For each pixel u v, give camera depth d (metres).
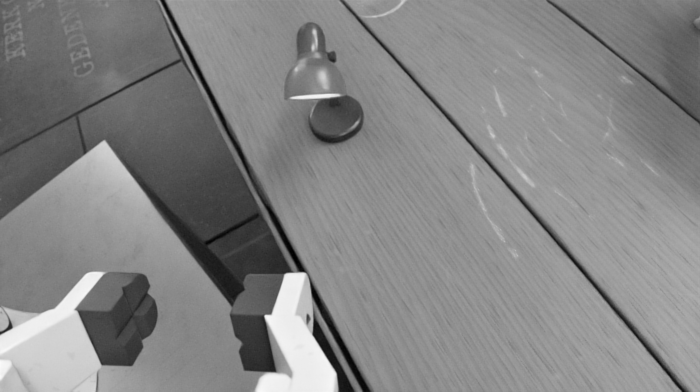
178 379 0.397
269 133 0.384
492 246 0.309
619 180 0.320
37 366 0.100
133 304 0.117
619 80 0.363
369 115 0.379
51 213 0.507
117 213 0.494
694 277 0.280
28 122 1.561
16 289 0.464
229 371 0.395
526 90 0.370
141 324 0.121
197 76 0.441
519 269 0.299
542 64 0.381
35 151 1.485
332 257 0.321
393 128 0.369
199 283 0.440
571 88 0.365
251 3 0.474
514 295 0.291
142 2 1.812
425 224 0.324
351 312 0.300
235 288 0.888
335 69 0.293
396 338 0.288
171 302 0.434
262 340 0.106
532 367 0.269
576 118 0.351
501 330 0.282
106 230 0.485
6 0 2.005
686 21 0.385
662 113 0.342
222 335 0.412
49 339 0.102
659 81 0.357
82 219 0.497
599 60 0.376
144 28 1.723
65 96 1.598
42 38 1.800
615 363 0.263
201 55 0.445
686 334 0.264
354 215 0.335
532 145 0.344
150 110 1.498
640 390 0.253
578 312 0.280
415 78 0.394
